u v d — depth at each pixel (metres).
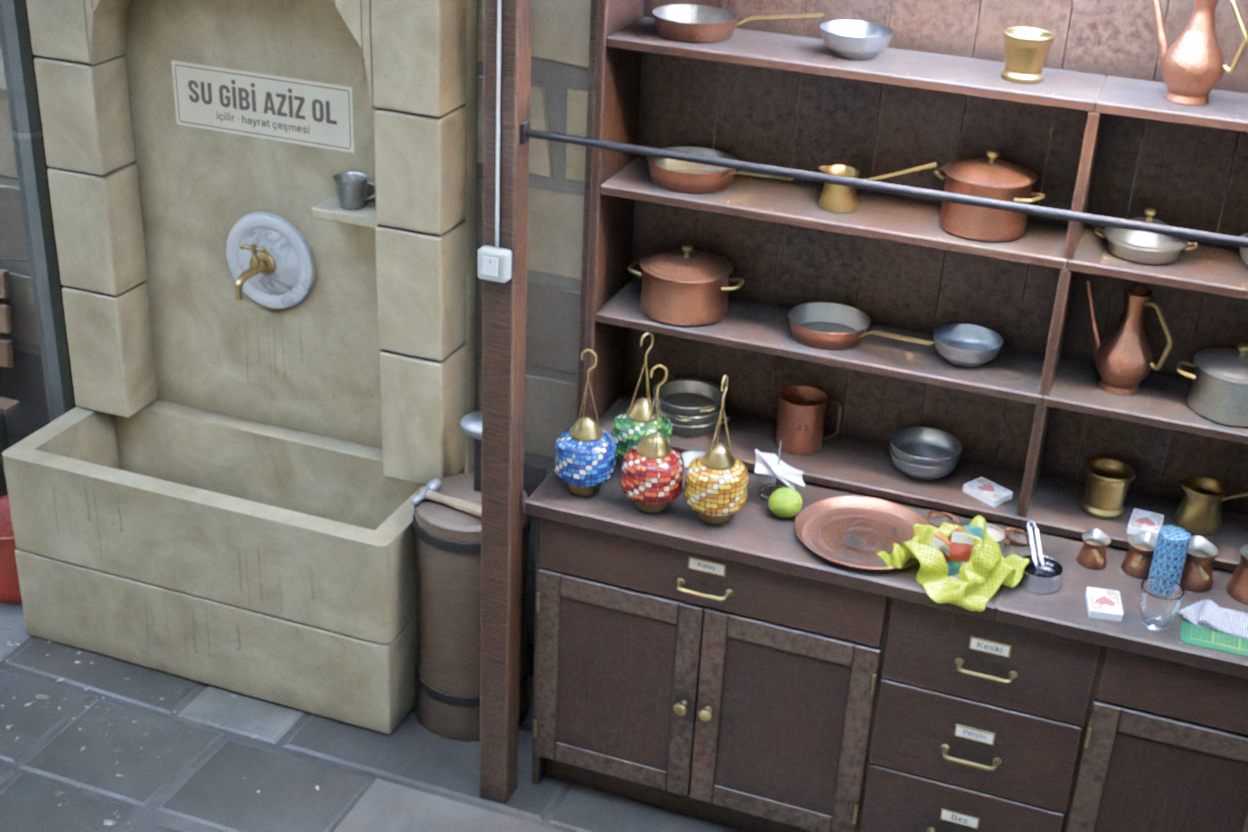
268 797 3.730
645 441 3.349
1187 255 3.209
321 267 3.986
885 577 3.221
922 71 3.153
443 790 3.787
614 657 3.560
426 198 3.638
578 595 3.517
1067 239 3.134
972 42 3.267
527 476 4.109
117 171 3.988
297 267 3.997
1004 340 3.504
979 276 3.464
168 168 4.024
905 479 3.543
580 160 3.694
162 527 3.930
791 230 3.571
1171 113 2.969
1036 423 3.313
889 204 3.409
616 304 3.618
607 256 3.571
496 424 3.313
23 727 3.919
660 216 3.668
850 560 3.267
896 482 3.528
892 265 3.522
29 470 4.008
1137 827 3.271
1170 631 3.093
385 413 3.927
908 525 3.409
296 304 4.052
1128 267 3.128
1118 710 3.170
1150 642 3.059
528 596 4.268
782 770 3.526
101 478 3.937
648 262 3.550
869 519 3.425
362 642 3.857
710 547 3.316
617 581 3.466
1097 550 3.275
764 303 3.667
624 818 3.726
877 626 3.285
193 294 4.160
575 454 3.379
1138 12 3.133
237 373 4.217
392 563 3.764
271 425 4.240
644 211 3.677
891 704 3.351
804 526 3.384
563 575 3.516
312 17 3.708
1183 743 3.150
